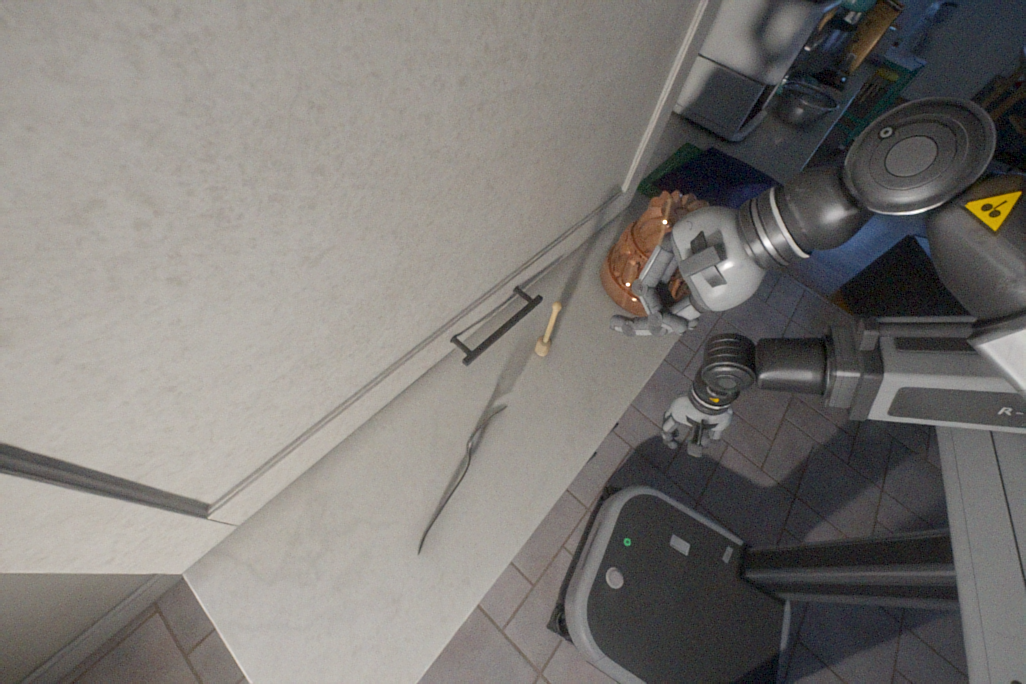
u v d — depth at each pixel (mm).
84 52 122
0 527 190
